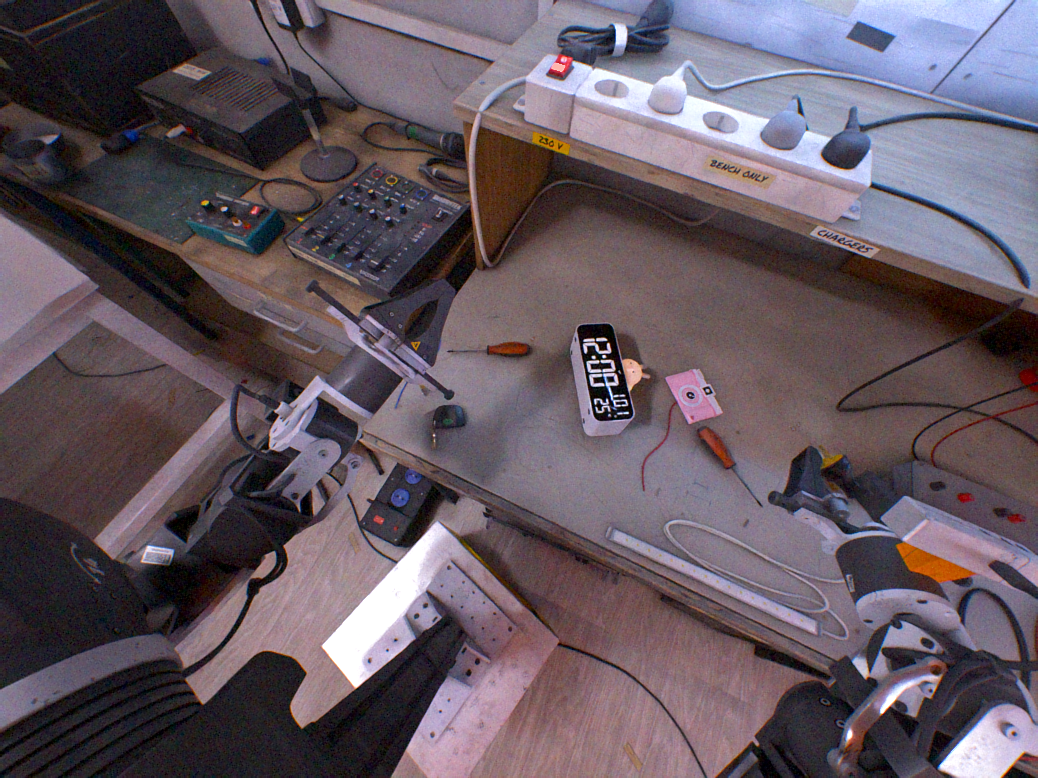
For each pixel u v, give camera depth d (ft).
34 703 0.407
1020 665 0.697
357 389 1.101
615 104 1.325
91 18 2.439
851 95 1.735
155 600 0.816
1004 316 1.293
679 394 2.077
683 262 2.564
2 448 4.297
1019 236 1.360
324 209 2.376
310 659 3.604
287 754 0.541
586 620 3.872
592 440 1.966
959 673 0.680
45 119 2.850
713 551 1.759
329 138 2.939
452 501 4.114
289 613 3.756
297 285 2.299
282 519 1.036
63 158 2.588
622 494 1.851
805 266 2.612
